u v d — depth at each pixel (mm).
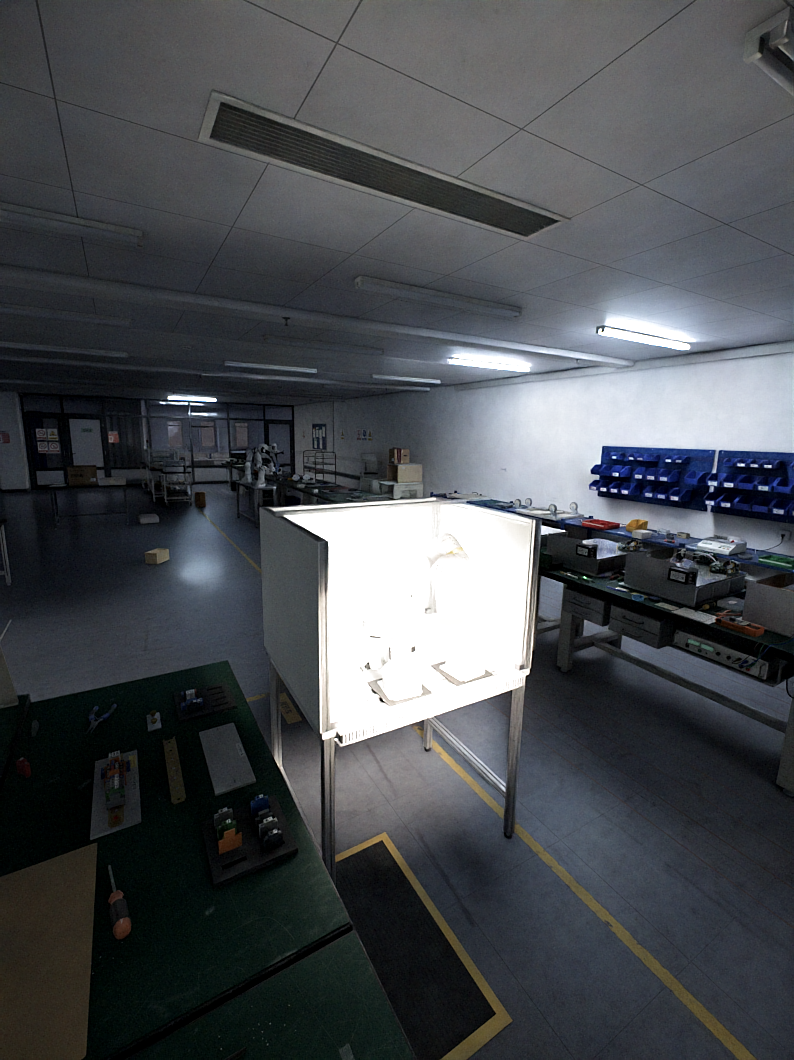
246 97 1302
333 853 1622
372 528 2291
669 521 5443
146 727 1584
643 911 1785
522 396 7258
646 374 5544
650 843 2085
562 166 1606
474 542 2209
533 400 7073
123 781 1270
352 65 1181
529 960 1611
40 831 1169
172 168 1663
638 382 5636
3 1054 752
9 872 1060
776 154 1517
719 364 4870
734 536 4873
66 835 1159
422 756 2620
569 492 6632
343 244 2308
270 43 1119
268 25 1069
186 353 5709
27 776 1347
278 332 4395
